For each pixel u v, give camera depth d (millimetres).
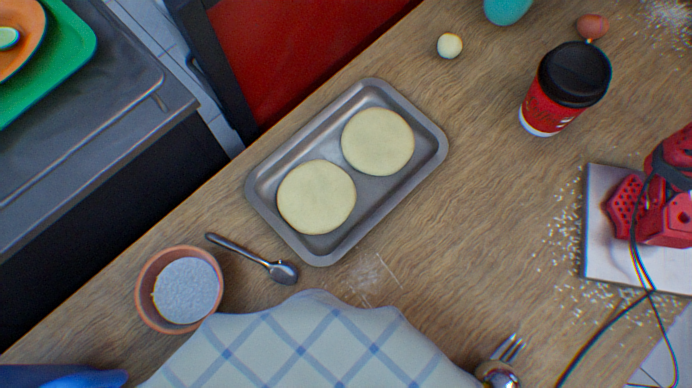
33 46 582
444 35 687
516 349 579
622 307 594
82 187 546
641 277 588
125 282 610
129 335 589
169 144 612
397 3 850
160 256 578
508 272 609
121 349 583
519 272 609
